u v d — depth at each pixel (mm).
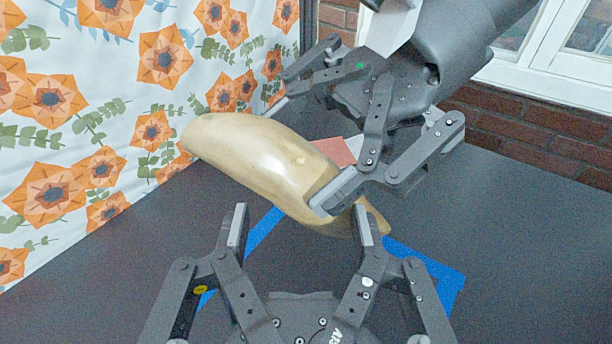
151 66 504
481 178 658
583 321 449
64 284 463
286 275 483
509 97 1019
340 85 229
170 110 567
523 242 543
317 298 151
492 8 204
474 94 1072
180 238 526
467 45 196
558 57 931
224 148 197
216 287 172
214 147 199
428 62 197
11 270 451
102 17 421
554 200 618
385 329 430
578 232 563
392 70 218
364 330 140
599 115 914
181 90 570
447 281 484
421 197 612
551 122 990
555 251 532
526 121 1030
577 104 952
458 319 443
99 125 472
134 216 557
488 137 1127
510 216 585
